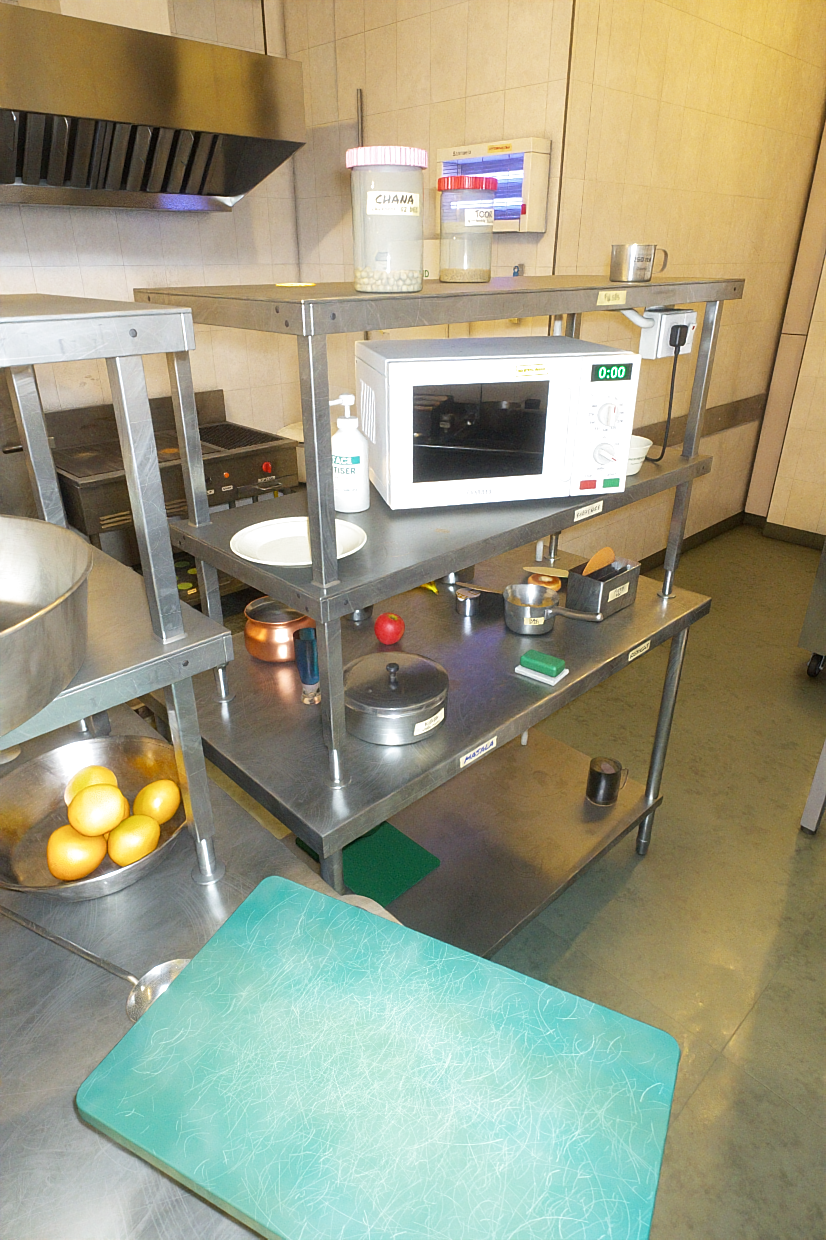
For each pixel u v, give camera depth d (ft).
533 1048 2.270
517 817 6.844
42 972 2.964
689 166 10.722
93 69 7.694
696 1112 5.185
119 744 3.969
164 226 11.181
